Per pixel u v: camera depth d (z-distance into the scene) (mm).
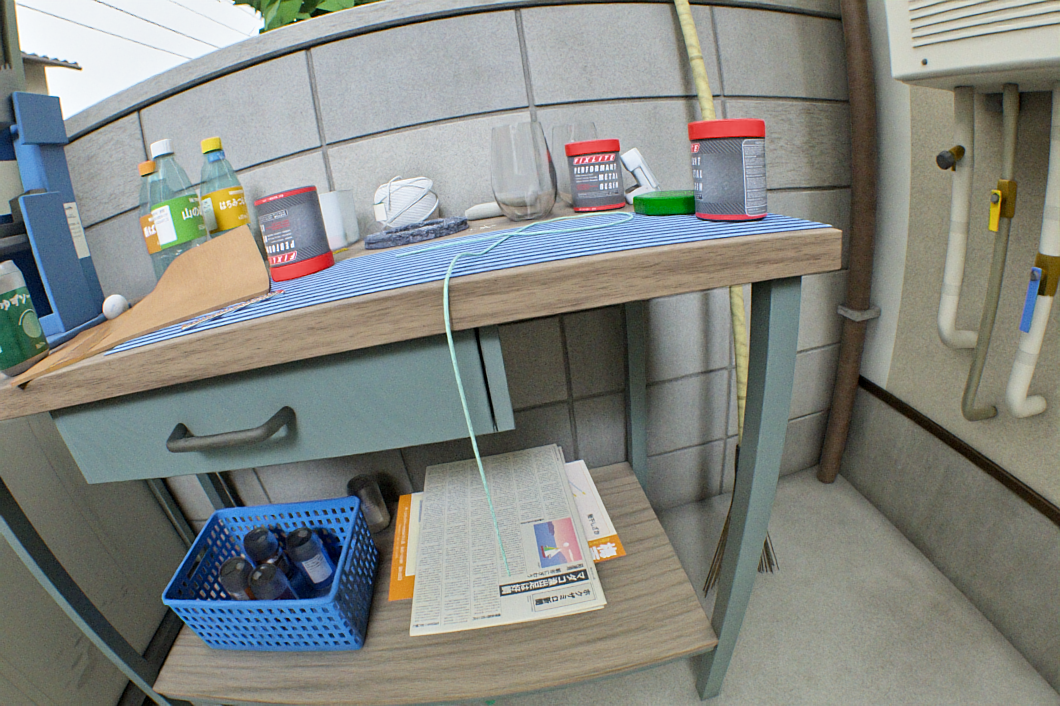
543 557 643
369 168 758
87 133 633
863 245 839
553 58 722
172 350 297
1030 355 438
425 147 758
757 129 352
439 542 699
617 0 687
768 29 725
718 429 1063
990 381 607
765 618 778
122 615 689
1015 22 283
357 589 667
